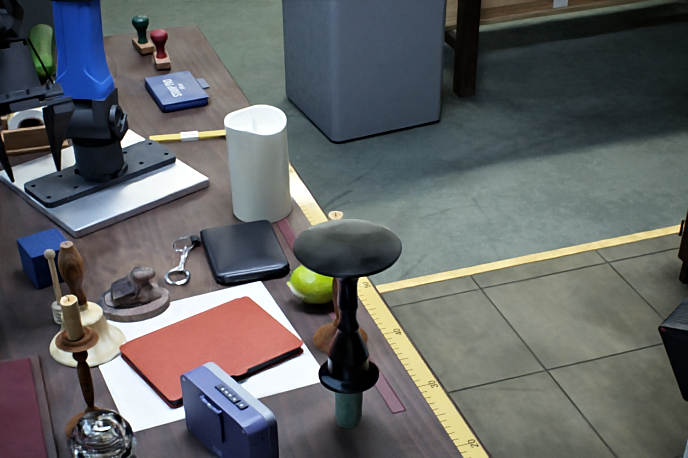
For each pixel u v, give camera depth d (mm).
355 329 1133
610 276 2903
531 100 3694
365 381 1162
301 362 1309
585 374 2597
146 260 1481
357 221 1113
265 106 1512
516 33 4119
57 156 1273
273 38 4120
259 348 1308
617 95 3712
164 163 1645
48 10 2776
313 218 1555
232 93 1865
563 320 2759
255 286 1430
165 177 1623
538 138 3489
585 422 2470
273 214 1540
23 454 1179
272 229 1510
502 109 3647
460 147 3453
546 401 2527
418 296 2848
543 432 2447
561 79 3813
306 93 3549
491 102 3687
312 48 3400
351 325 1130
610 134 3502
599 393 2544
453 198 3218
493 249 3009
